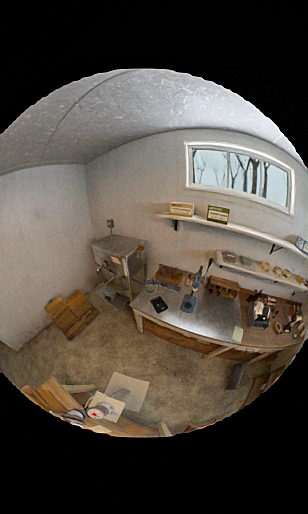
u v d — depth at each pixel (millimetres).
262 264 620
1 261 623
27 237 951
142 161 940
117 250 1106
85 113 264
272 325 423
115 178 1218
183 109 279
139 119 452
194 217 839
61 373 642
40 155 536
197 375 729
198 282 747
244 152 408
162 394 572
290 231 375
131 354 1130
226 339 552
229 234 832
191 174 818
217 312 809
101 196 1493
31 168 659
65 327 1283
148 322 1426
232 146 433
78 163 1212
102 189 1418
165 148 751
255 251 714
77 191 1448
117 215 1497
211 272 1107
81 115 271
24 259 953
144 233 1392
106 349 1172
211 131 438
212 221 729
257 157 349
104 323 1583
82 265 1948
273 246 559
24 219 852
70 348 1066
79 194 1502
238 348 500
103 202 1528
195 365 872
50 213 1181
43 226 1138
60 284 1563
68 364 818
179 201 977
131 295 1311
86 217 1777
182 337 1157
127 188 1208
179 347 1174
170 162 814
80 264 1902
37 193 901
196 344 1023
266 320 471
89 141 685
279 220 442
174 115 369
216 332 638
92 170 1338
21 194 700
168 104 253
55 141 452
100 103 206
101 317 1686
